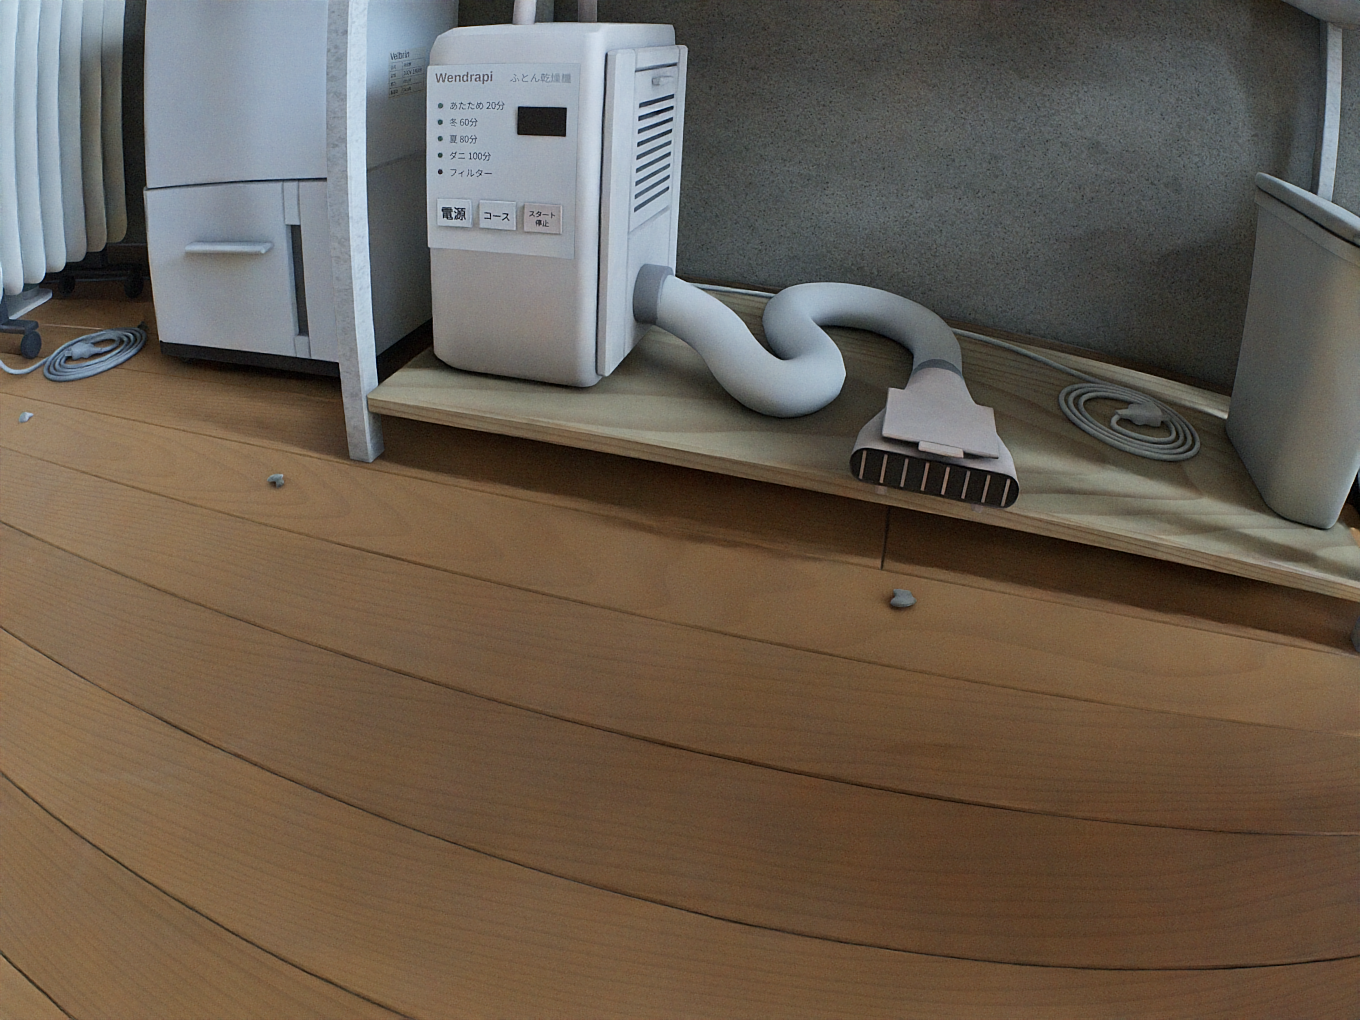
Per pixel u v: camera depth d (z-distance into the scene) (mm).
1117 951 355
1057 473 640
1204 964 336
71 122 916
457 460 740
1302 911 349
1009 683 535
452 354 717
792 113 875
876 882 406
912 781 465
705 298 718
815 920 387
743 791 458
